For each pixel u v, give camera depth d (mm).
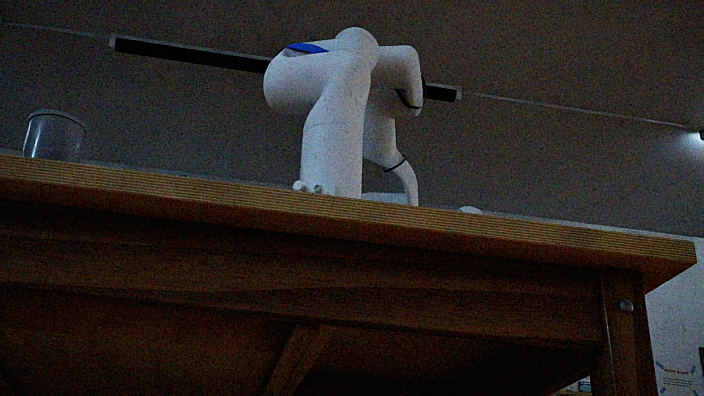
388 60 1514
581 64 3271
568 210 4492
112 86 3542
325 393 1761
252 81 3467
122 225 1048
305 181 1163
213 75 3437
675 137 3753
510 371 1507
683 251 1141
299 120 3740
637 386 1088
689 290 4578
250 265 1061
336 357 1663
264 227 1081
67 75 3478
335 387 1772
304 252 1085
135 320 1198
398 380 1809
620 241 1126
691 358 4385
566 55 3221
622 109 3557
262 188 1045
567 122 3670
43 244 1015
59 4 3052
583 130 3727
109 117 3778
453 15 3026
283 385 1357
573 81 3380
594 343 1116
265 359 1254
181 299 1021
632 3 2928
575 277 1157
